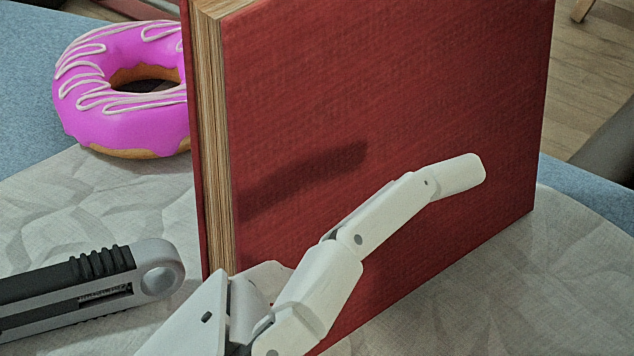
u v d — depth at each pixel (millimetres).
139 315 737
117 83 857
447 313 735
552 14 708
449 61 669
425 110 674
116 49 847
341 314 709
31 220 789
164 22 862
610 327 726
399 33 633
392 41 632
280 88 597
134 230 783
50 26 923
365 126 649
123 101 804
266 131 604
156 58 856
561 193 798
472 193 737
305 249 663
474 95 696
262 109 596
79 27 921
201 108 607
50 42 910
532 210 787
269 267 593
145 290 734
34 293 709
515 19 688
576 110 2263
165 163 822
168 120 802
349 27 608
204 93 600
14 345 724
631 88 2301
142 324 733
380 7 615
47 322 722
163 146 806
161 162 823
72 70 828
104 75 831
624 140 1546
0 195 804
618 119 1575
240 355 488
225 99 589
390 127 662
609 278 750
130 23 861
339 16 600
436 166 551
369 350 718
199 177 632
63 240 778
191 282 754
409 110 666
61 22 925
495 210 761
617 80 2316
